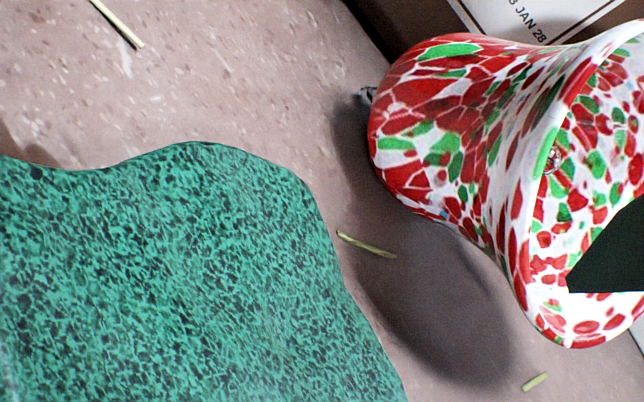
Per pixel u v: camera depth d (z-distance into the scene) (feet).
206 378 0.649
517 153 0.992
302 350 0.759
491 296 1.298
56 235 0.616
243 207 0.779
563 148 1.230
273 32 1.218
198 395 0.638
